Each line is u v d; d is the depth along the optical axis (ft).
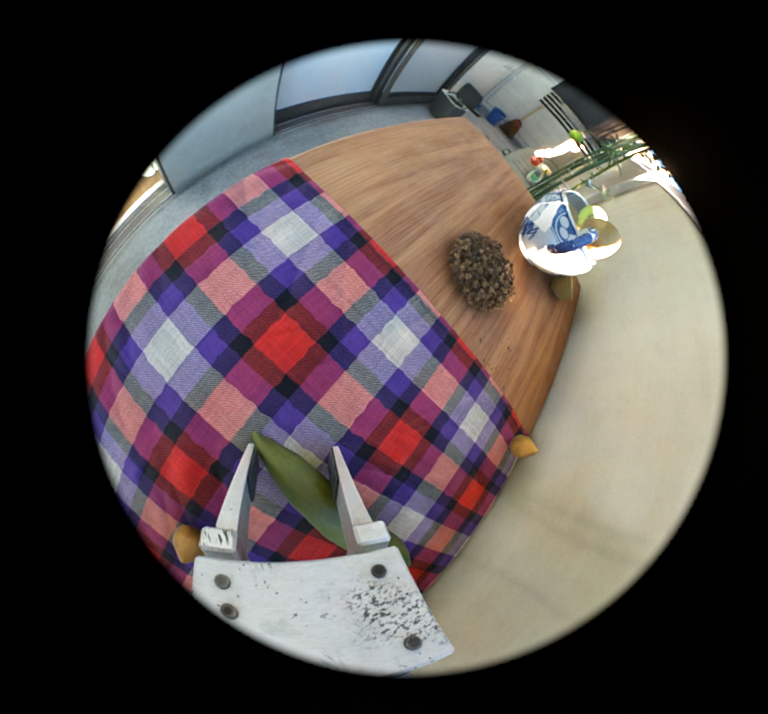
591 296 1.241
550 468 0.765
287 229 0.468
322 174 0.506
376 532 0.278
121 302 0.255
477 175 0.826
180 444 0.335
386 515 0.569
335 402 0.521
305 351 0.491
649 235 1.013
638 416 0.593
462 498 0.706
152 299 0.309
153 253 0.298
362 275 0.561
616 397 0.726
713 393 0.321
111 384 0.240
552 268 0.788
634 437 0.561
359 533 0.268
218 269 0.392
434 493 0.649
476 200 0.802
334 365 0.523
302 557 0.443
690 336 0.511
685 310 0.576
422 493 0.628
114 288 1.319
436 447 0.654
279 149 2.415
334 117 2.813
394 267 0.606
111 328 0.240
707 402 0.337
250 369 0.431
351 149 0.546
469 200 0.780
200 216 0.351
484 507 0.762
